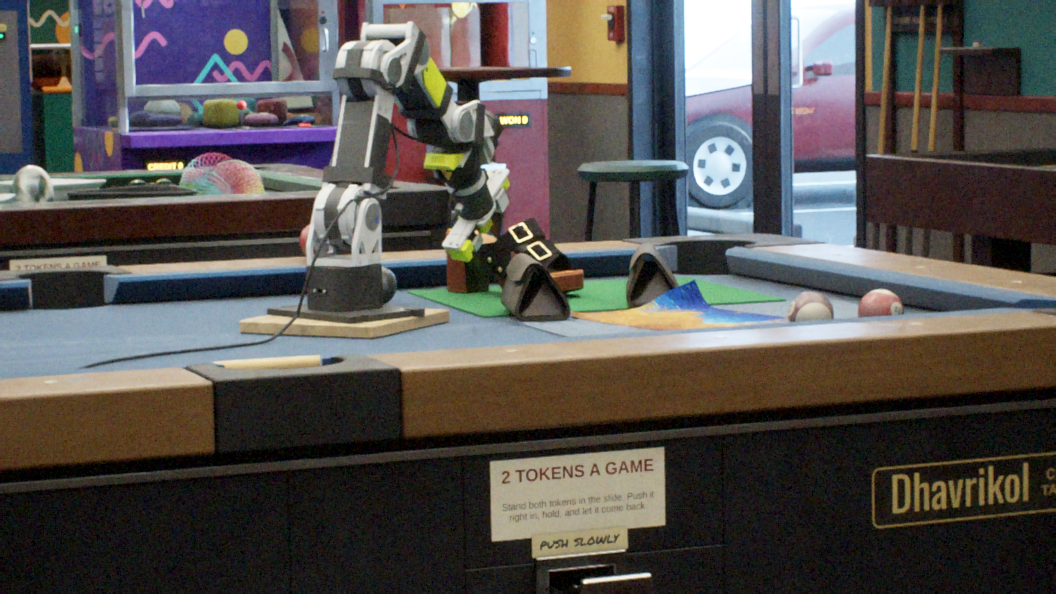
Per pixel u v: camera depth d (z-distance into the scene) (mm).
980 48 7607
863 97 8469
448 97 3538
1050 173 6066
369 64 3381
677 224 7997
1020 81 7593
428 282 3914
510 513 2724
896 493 2892
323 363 2750
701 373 2769
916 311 3463
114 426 2541
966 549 2933
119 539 2574
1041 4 7471
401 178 9950
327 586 2658
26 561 2542
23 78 11689
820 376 2822
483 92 10041
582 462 2749
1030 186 6150
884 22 8284
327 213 3359
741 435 2816
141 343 3270
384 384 2640
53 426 2519
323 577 2656
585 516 2756
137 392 2547
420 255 3981
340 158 3403
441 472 2692
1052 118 7451
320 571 2654
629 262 4019
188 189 6038
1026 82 7568
